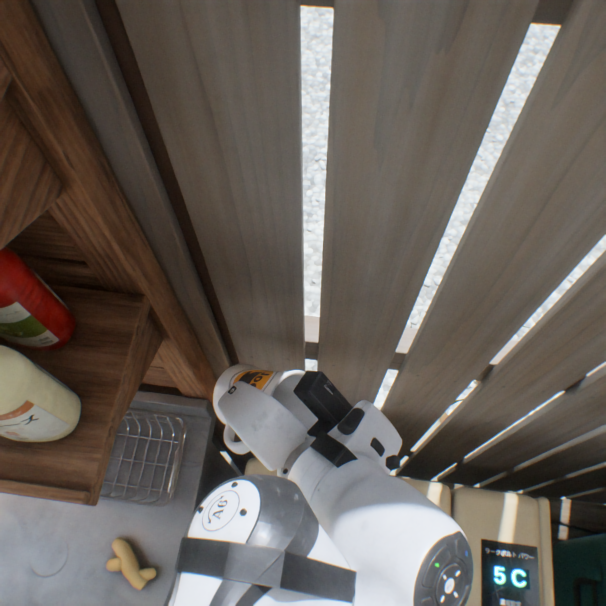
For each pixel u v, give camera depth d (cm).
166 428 95.8
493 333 66.1
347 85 35.2
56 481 48.9
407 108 36.3
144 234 54.0
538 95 34.0
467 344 70.1
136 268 52.9
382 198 45.3
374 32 31.5
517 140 37.5
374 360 80.1
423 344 72.1
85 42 35.0
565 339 64.8
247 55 34.2
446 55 32.2
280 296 64.9
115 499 84.0
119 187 46.9
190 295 68.2
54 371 53.1
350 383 91.5
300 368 88.0
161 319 62.4
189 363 76.7
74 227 45.8
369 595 40.5
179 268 61.9
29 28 31.9
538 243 48.0
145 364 62.5
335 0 30.2
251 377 70.2
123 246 49.2
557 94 33.6
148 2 31.8
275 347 80.9
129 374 54.2
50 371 53.1
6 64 30.5
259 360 87.3
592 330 61.7
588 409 86.8
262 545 36.0
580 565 111.6
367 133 38.8
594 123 35.3
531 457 121.9
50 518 90.1
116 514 90.2
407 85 34.6
